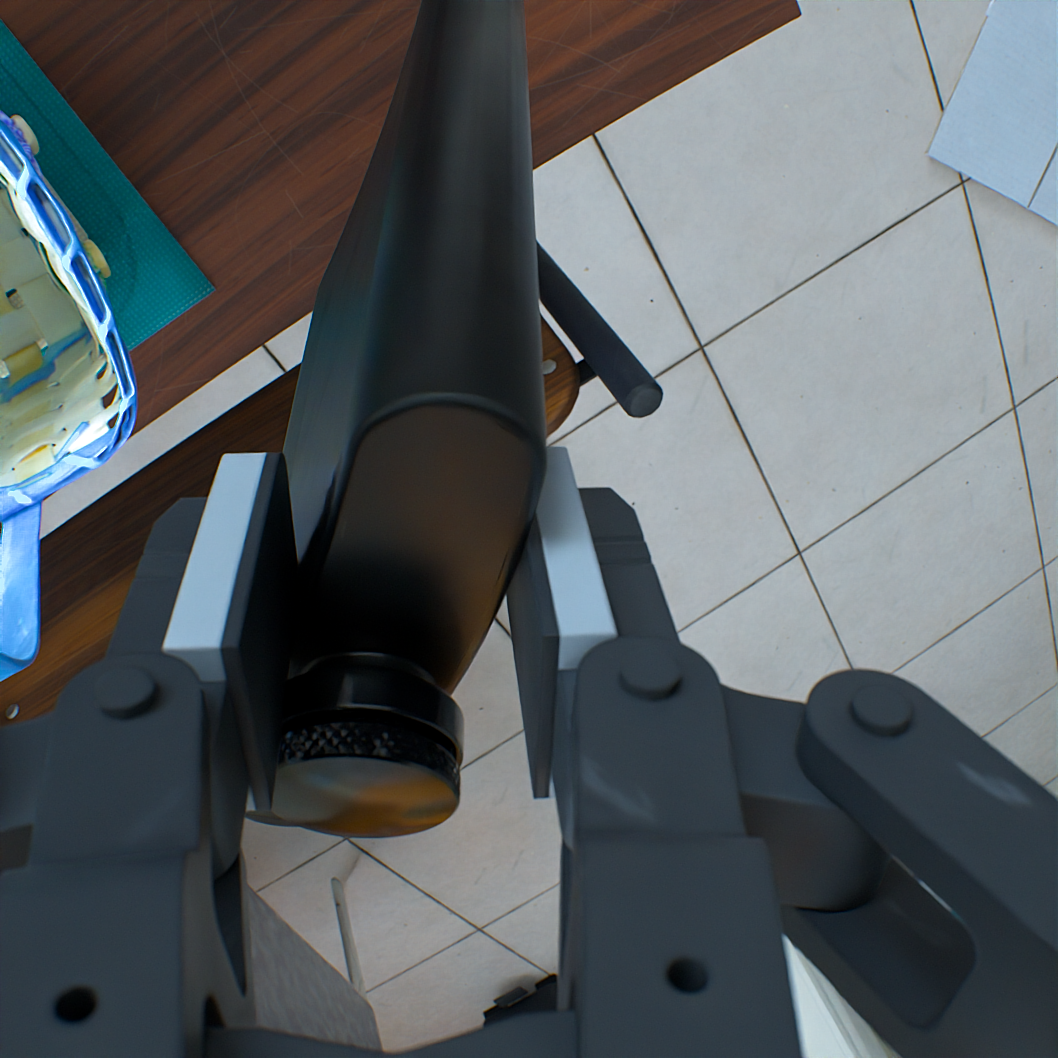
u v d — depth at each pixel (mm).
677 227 1361
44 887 53
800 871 80
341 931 1798
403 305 92
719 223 1378
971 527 1949
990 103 1394
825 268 1480
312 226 467
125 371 359
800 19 1238
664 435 1559
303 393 185
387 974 2171
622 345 499
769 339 1521
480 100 122
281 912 1920
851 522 1816
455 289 93
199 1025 51
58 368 432
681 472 1612
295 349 1279
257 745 88
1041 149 1471
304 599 105
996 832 67
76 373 422
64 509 1289
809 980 2447
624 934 54
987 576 2063
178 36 397
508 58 136
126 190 425
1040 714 2508
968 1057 68
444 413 84
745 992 51
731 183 1348
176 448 600
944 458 1806
